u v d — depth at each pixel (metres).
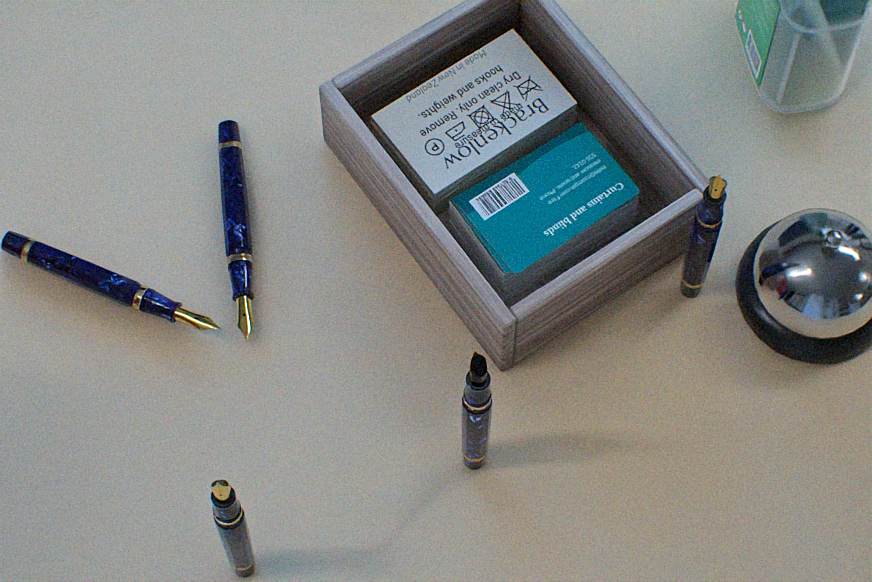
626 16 1.181
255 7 1.183
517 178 1.087
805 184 1.133
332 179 1.133
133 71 1.164
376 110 1.137
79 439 1.066
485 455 1.046
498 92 1.117
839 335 1.068
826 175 1.136
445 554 1.040
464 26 1.122
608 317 1.097
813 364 1.086
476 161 1.099
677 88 1.160
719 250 1.115
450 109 1.113
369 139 1.076
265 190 1.130
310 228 1.120
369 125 1.140
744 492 1.054
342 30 1.176
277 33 1.175
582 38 1.104
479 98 1.116
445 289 1.089
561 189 1.084
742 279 1.094
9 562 1.036
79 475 1.057
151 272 1.108
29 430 1.068
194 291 1.103
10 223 1.121
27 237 1.105
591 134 1.099
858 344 1.078
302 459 1.062
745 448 1.065
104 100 1.156
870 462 1.061
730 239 1.118
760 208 1.126
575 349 1.089
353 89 1.101
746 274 1.094
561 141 1.097
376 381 1.081
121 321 1.096
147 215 1.124
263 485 1.055
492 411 1.074
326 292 1.103
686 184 1.075
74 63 1.166
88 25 1.178
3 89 1.159
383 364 1.085
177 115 1.151
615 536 1.044
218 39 1.173
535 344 1.080
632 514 1.049
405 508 1.050
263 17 1.180
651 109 1.154
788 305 1.060
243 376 1.082
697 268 1.065
